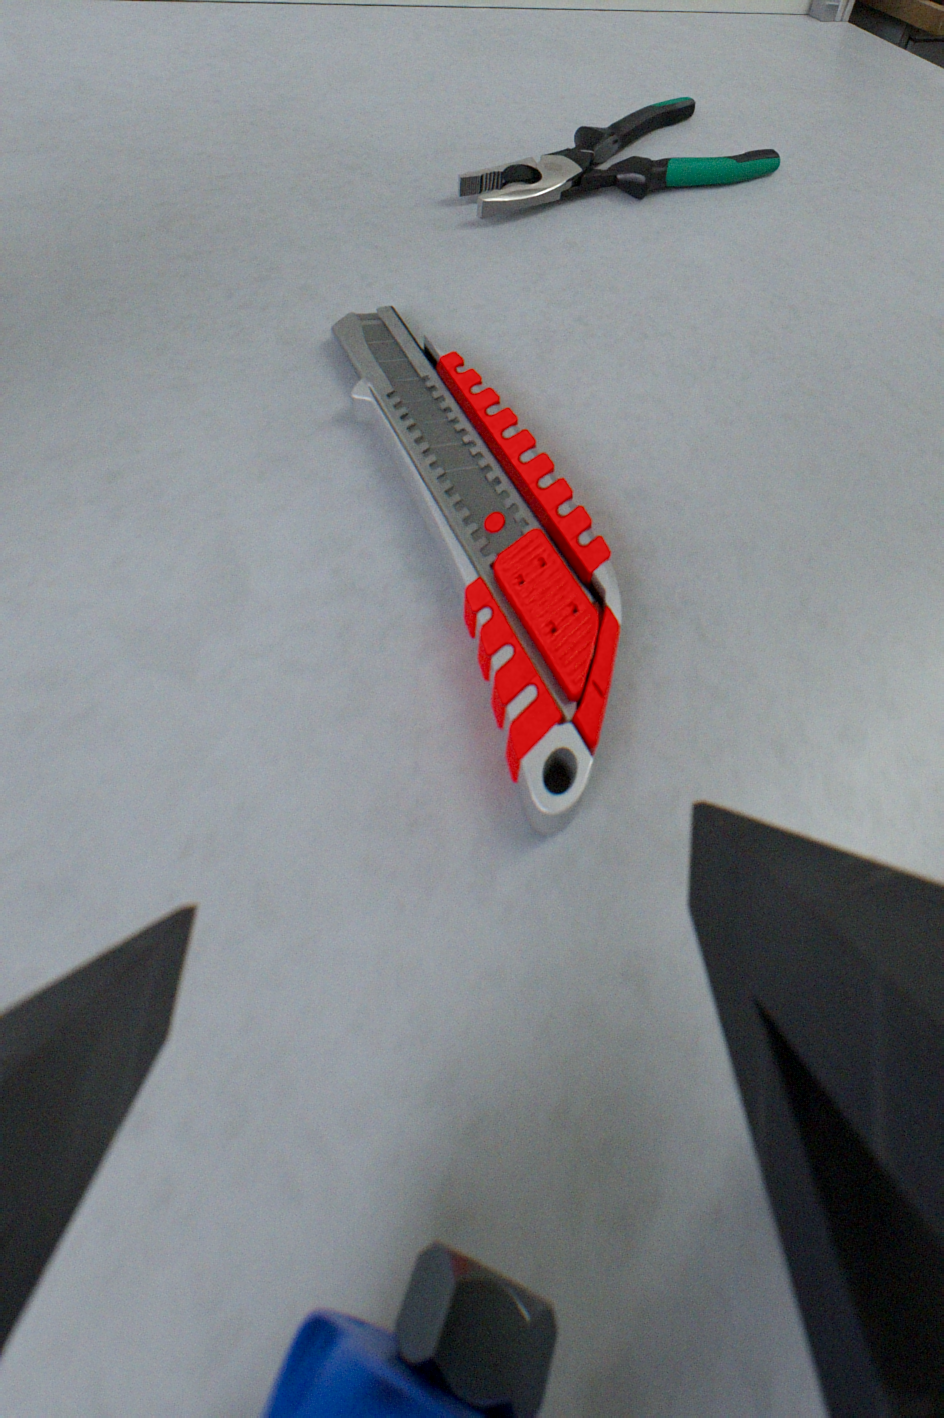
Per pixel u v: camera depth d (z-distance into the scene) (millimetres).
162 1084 93
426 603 153
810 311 288
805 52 675
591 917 116
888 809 139
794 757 144
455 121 365
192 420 179
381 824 120
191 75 342
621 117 423
